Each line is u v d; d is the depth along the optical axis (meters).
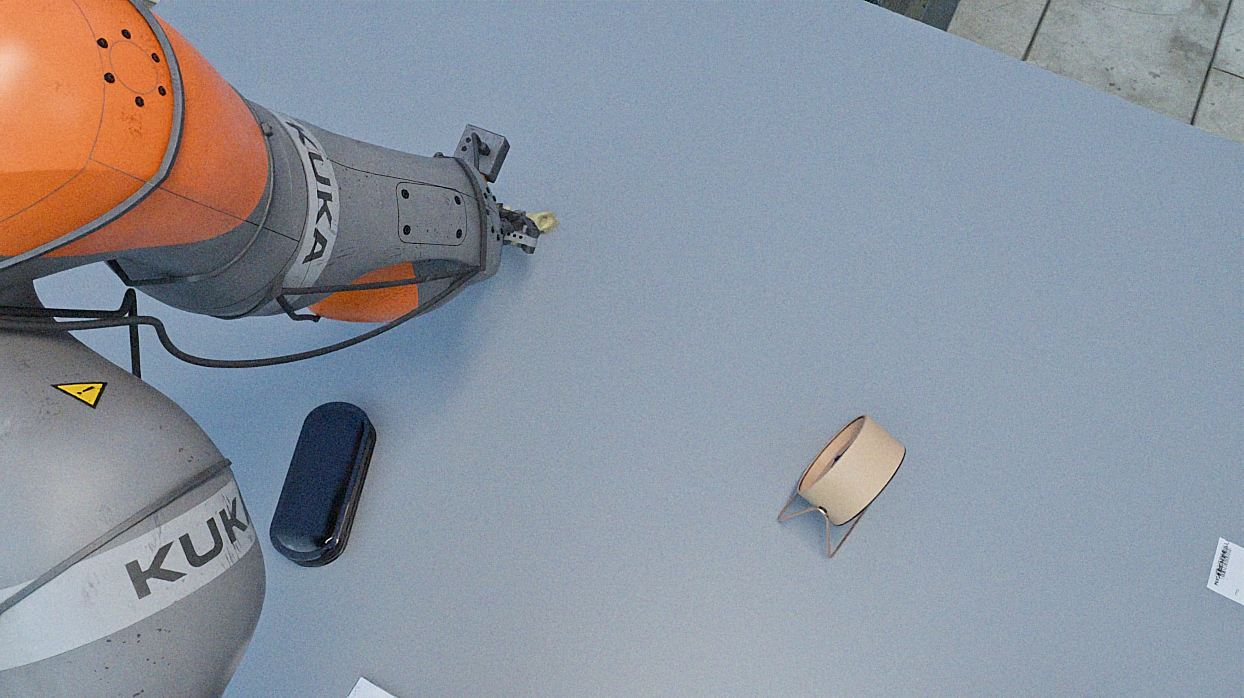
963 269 1.106
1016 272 1.105
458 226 0.716
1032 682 0.908
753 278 1.098
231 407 1.023
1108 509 0.983
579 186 1.152
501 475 0.993
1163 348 1.064
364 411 1.023
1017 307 1.085
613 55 1.241
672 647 0.919
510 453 1.003
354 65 1.230
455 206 0.712
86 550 0.393
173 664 0.415
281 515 0.939
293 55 1.237
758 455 1.005
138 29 0.398
